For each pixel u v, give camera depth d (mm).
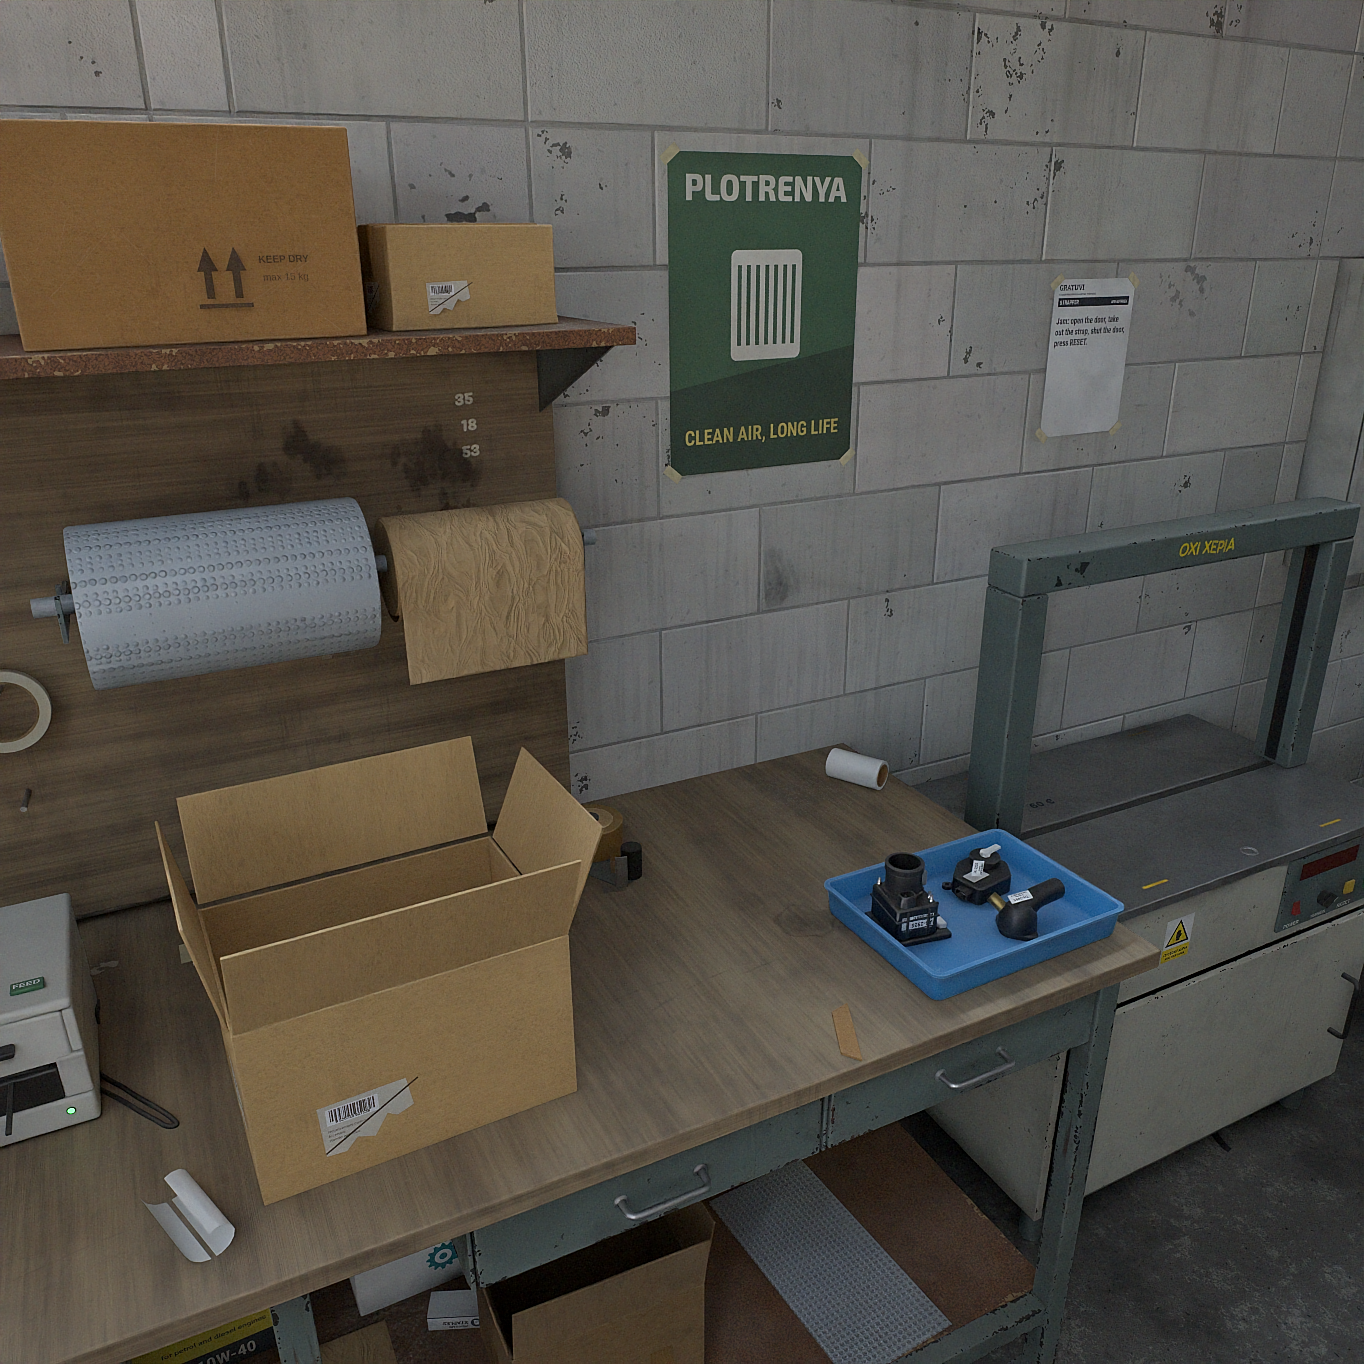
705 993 1508
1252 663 2784
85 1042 1279
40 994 1235
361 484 1617
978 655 2350
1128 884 1974
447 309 1373
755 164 1772
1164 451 2402
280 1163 1169
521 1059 1279
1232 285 2332
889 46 1813
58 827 1582
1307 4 2176
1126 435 2334
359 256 1265
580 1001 1494
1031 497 2270
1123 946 1598
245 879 1330
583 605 1575
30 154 1098
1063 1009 1588
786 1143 1413
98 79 1360
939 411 2097
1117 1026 2004
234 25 1405
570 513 1553
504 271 1393
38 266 1131
